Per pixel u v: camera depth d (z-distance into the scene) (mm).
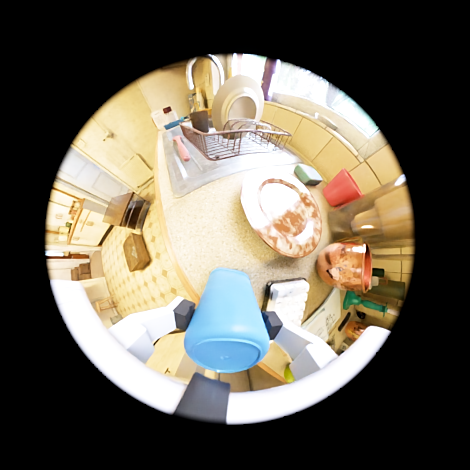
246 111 78
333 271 73
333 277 71
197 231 128
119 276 853
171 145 189
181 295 907
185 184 141
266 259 124
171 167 153
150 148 630
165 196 139
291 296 95
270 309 91
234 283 73
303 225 127
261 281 118
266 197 133
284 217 128
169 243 124
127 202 654
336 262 71
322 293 111
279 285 106
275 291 95
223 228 130
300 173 146
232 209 135
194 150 177
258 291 115
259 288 116
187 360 134
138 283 879
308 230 122
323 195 158
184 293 915
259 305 111
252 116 93
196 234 128
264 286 117
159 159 170
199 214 133
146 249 988
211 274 105
